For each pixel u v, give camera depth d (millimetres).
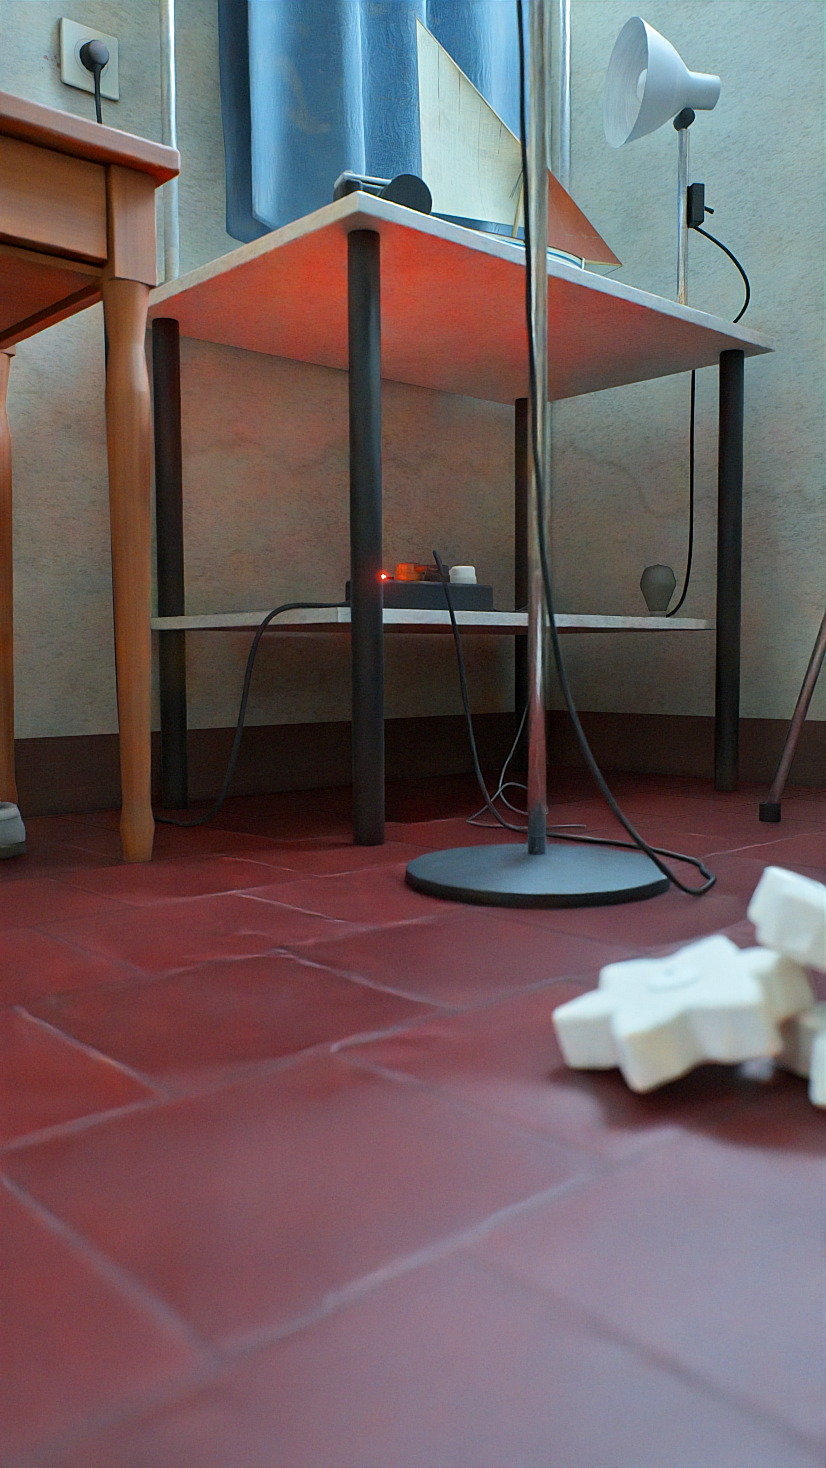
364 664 1304
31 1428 324
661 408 2072
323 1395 338
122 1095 571
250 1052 632
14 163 1095
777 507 1911
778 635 1922
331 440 1901
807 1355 356
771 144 1886
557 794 1800
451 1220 442
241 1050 635
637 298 1550
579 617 1623
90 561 1621
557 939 880
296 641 1872
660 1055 550
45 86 1545
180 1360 355
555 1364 352
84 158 1146
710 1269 406
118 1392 340
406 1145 510
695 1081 585
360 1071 602
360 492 1291
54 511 1582
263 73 1590
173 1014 700
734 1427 323
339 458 1914
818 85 1821
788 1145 508
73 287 1211
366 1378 346
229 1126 532
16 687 1557
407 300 1526
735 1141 513
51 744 1594
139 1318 378
